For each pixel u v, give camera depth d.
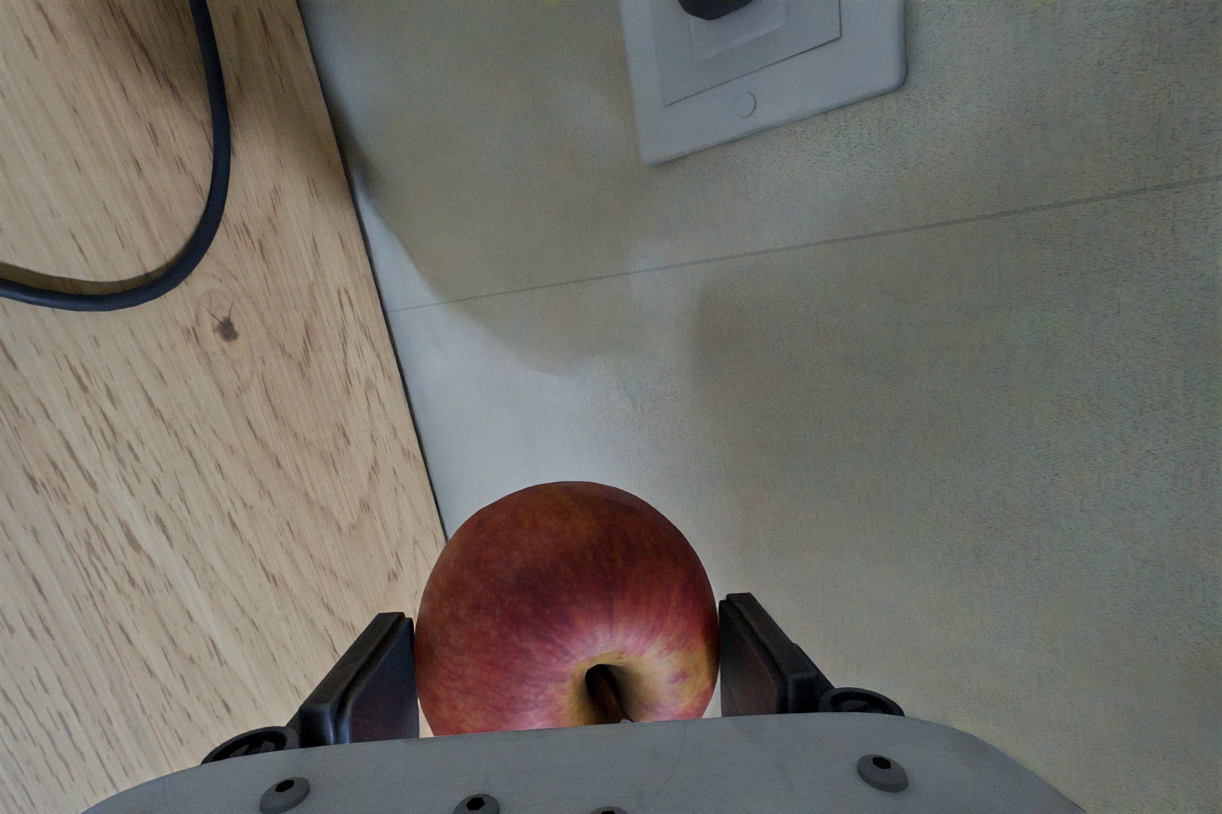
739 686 0.116
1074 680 0.140
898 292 0.138
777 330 0.160
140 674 0.205
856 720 0.062
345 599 0.260
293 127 0.237
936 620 0.157
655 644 0.108
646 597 0.108
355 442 0.262
